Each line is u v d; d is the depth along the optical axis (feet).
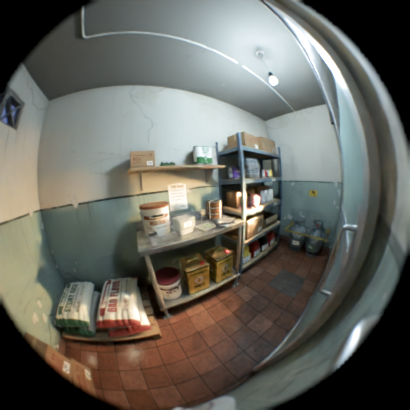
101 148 3.132
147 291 3.788
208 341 2.005
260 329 2.032
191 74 3.192
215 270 3.798
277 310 2.500
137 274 3.987
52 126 1.922
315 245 4.205
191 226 3.370
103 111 2.915
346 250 0.533
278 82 2.972
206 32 1.307
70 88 1.732
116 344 1.449
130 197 3.773
